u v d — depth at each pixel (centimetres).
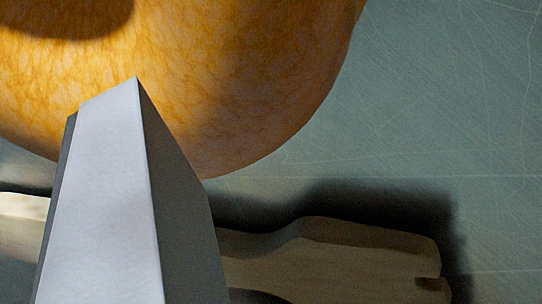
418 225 26.0
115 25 18.9
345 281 27.1
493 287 26.5
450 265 26.5
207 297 11.5
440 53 22.2
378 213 26.2
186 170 13.1
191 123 18.7
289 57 17.4
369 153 25.0
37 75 19.9
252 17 16.8
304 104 18.4
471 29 21.5
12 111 20.4
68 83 19.7
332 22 17.4
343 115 24.4
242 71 17.5
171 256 10.9
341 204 26.5
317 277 27.4
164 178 12.0
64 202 11.9
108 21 19.1
